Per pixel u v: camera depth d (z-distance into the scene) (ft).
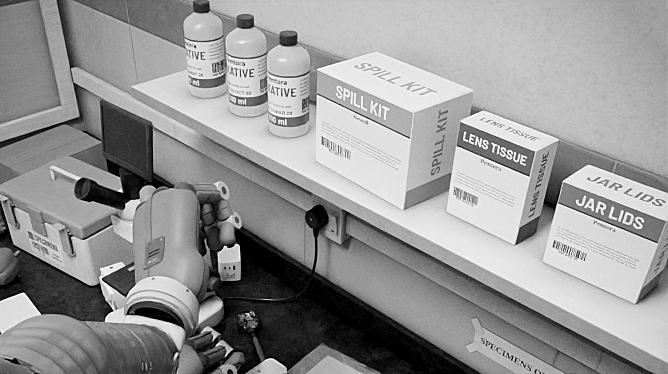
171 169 6.111
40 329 1.646
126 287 4.609
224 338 5.001
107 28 5.864
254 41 4.612
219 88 4.630
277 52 4.499
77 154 6.126
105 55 6.080
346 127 3.579
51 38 6.275
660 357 2.704
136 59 5.747
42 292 5.394
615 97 3.090
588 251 2.987
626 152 3.161
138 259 3.047
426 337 4.654
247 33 4.627
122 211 4.271
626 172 3.181
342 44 4.100
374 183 3.586
